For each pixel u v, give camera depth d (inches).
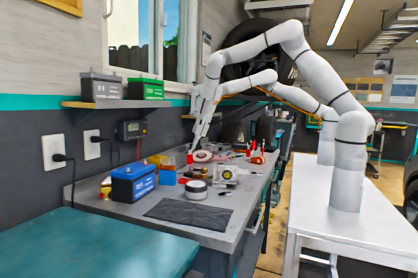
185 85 65.80
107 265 20.08
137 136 43.81
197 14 68.24
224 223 27.73
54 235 23.97
